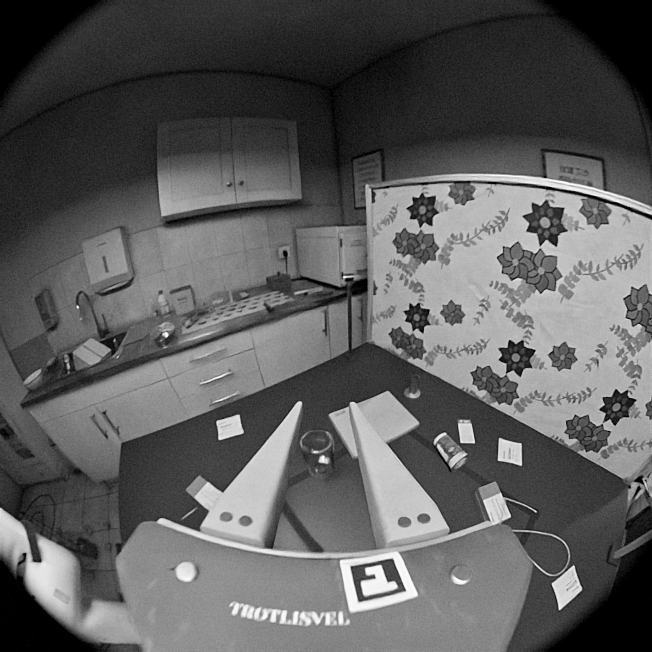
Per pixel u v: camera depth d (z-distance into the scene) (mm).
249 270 1542
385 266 924
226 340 1033
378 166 1289
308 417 727
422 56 560
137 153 775
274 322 1158
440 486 432
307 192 1571
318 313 1305
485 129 617
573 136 257
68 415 566
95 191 703
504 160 632
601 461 215
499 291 542
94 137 514
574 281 319
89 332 950
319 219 1712
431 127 854
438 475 464
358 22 403
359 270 1297
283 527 380
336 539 349
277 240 1582
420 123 891
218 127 841
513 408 562
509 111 451
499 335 577
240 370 1131
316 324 1324
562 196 270
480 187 470
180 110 787
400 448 573
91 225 773
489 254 534
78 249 762
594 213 204
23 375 565
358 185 1516
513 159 590
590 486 190
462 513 342
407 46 561
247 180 1084
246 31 417
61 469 643
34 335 632
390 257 884
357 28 459
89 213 734
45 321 659
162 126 654
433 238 686
